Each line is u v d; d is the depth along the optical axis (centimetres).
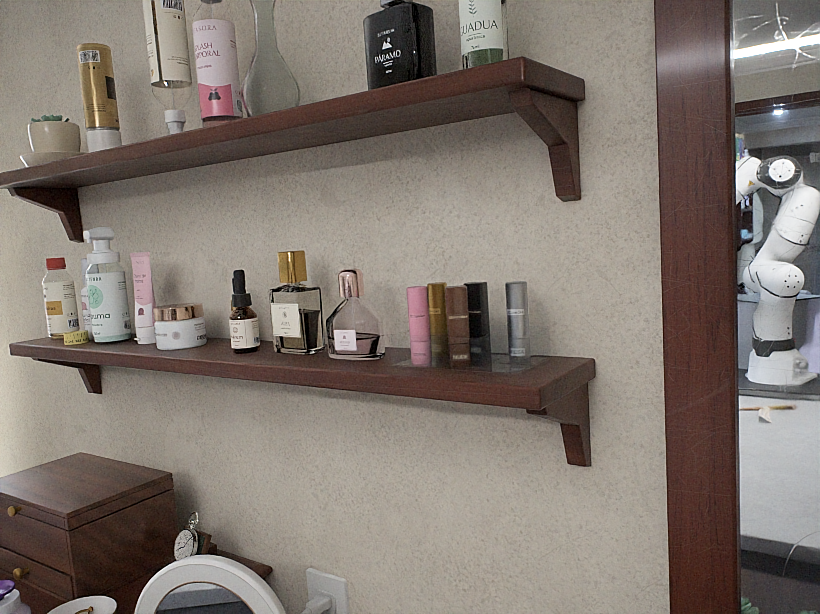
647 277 62.1
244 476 98.8
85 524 88.9
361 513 86.5
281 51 84.0
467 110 64.0
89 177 99.0
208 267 97.3
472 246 72.2
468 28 60.2
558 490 70.1
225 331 97.0
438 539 79.9
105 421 118.6
